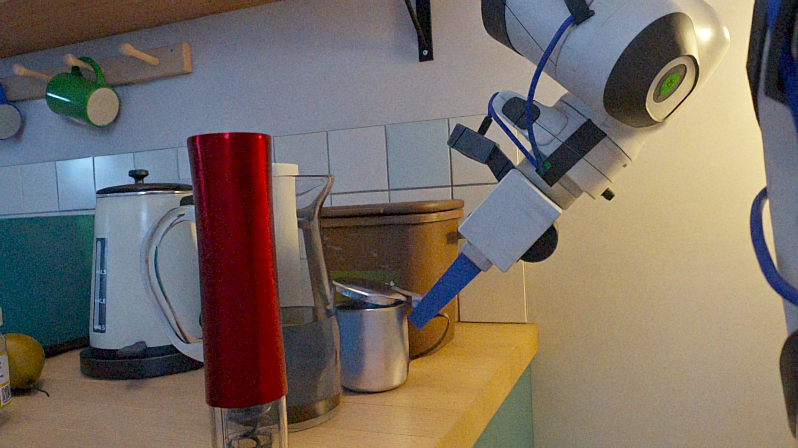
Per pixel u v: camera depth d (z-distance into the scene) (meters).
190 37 1.071
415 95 0.921
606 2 0.441
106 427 0.544
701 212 0.785
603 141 0.525
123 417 0.568
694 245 0.790
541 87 0.851
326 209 0.722
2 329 0.769
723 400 0.788
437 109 0.910
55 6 0.959
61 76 1.083
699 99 0.779
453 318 0.793
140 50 1.114
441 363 0.690
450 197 0.900
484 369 0.657
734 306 0.777
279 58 1.006
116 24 1.068
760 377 0.770
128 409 0.591
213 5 0.998
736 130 0.765
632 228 0.817
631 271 0.821
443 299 0.589
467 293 0.899
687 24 0.438
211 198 0.343
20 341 0.678
